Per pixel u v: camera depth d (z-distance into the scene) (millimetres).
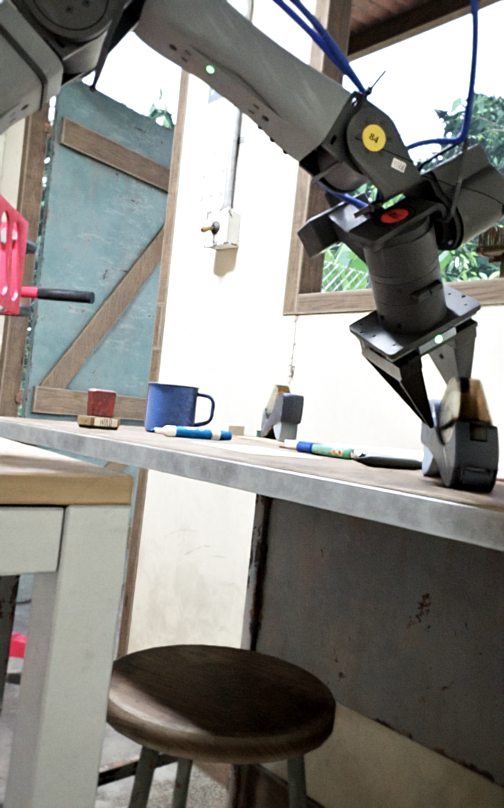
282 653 1474
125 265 3095
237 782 1513
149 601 1902
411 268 624
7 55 516
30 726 385
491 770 1136
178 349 1924
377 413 1413
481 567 1175
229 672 977
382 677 1293
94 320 2956
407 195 668
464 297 687
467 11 3097
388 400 1396
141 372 3202
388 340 667
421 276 631
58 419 2870
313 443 961
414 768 1284
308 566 1445
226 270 1806
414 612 1257
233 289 1779
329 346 1523
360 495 600
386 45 3410
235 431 1396
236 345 1748
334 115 593
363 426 1435
